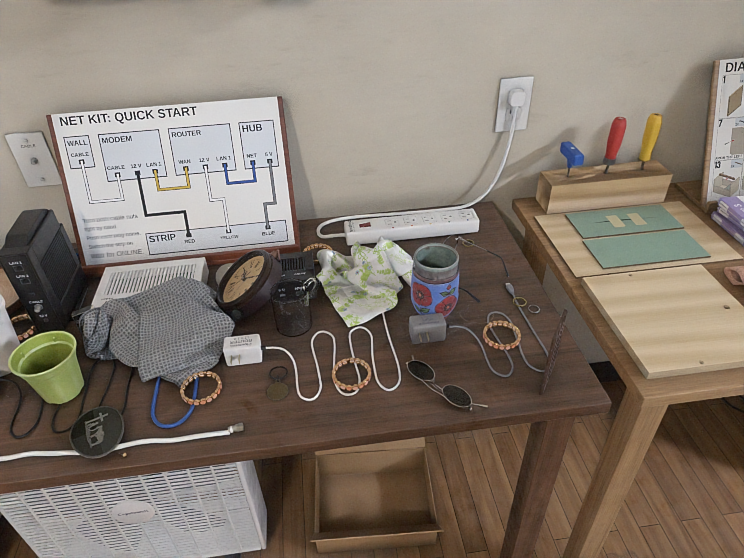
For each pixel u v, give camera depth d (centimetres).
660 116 117.5
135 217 111.8
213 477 127.3
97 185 109.3
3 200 117.2
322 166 122.0
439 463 161.0
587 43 113.0
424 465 155.1
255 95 110.6
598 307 100.5
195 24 101.4
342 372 90.9
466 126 120.7
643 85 120.2
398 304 103.4
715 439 164.2
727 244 113.8
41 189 116.8
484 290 105.7
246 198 113.1
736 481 153.7
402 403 85.5
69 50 101.3
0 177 114.1
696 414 171.3
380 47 108.1
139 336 94.1
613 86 119.5
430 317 94.5
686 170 135.3
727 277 105.9
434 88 114.5
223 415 84.9
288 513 150.7
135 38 101.5
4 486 77.5
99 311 96.0
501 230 121.2
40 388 84.1
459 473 158.3
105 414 83.7
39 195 117.5
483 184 130.2
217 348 93.9
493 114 119.8
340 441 81.3
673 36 114.5
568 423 91.4
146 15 99.4
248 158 111.0
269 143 110.6
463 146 123.5
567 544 128.9
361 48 107.8
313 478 158.6
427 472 148.7
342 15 103.7
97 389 89.8
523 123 121.4
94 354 94.9
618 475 103.8
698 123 127.8
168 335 93.7
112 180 109.4
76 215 110.4
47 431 83.7
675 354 89.5
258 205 113.8
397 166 124.4
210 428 83.1
